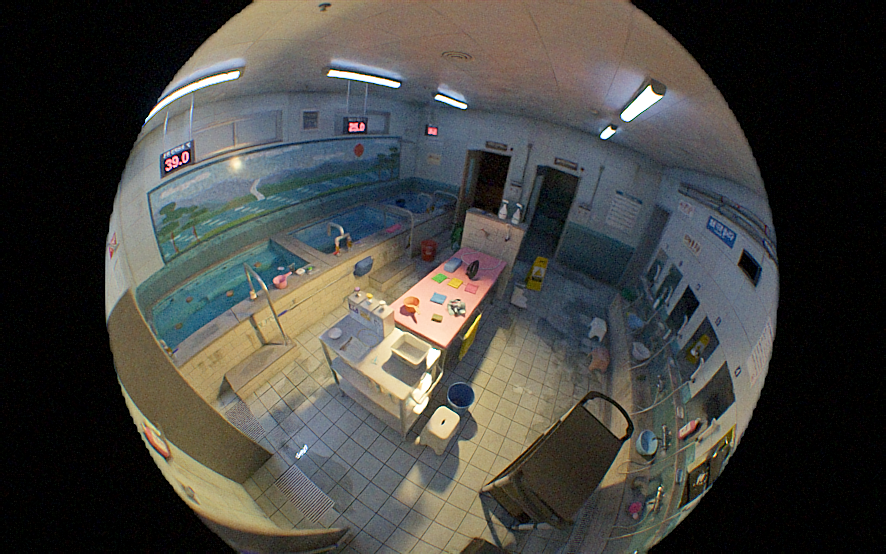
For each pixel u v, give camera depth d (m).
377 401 1.558
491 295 3.347
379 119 4.157
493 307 3.479
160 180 1.206
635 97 0.959
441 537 1.130
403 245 3.949
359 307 1.608
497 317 3.302
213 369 1.557
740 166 0.497
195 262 2.132
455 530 1.188
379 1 0.519
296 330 2.517
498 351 2.795
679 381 1.426
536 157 4.281
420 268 4.111
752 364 0.441
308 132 2.970
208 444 0.787
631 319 2.868
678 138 1.207
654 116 1.114
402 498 1.383
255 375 1.812
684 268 1.975
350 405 2.001
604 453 1.088
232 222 2.508
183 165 1.061
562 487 0.939
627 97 1.072
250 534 0.213
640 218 3.670
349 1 0.470
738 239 0.912
